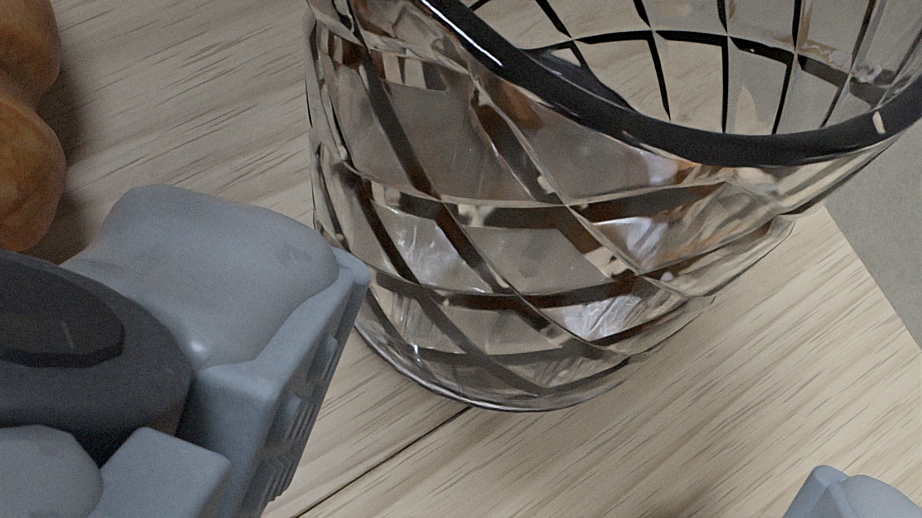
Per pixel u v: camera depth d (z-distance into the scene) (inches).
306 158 9.81
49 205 8.12
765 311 11.40
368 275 2.50
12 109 7.59
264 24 9.83
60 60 8.43
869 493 2.86
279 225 2.30
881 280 52.31
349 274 2.42
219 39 9.66
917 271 53.20
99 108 9.20
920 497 11.83
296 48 9.91
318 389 2.57
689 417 10.90
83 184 9.08
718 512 10.88
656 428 10.75
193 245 2.06
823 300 11.70
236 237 2.14
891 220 53.02
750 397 11.20
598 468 10.47
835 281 11.79
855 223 52.19
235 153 9.58
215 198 2.37
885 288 52.34
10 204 7.72
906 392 11.94
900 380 11.93
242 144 9.61
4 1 7.62
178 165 9.38
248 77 9.71
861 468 11.59
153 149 9.32
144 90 9.36
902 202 53.42
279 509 9.32
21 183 7.72
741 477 11.04
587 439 10.46
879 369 11.85
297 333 2.04
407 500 9.74
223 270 2.02
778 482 11.19
